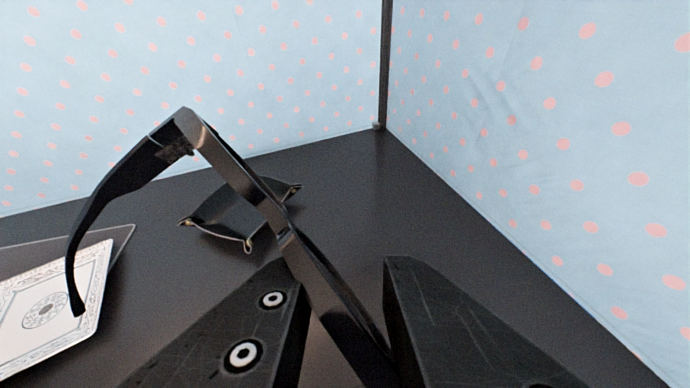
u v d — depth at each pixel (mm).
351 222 460
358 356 70
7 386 310
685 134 197
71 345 320
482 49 351
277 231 93
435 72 458
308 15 512
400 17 516
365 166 590
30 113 479
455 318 61
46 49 430
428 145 544
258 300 70
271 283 78
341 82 622
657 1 192
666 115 204
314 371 289
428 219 446
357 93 654
